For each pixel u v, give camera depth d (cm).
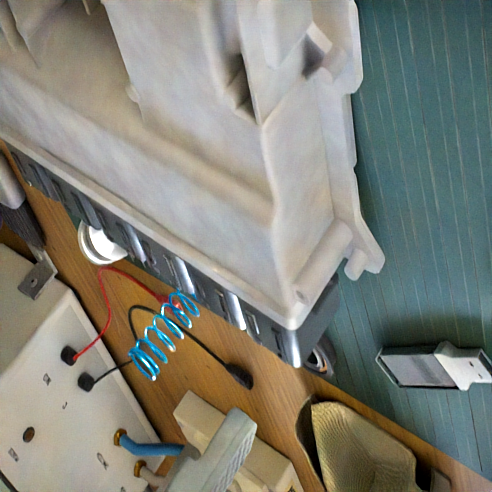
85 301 72.3
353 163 30.7
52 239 66.9
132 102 32.8
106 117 33.5
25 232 65.7
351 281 37.6
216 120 28.4
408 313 36.1
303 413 50.9
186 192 32.2
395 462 48.2
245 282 33.9
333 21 25.9
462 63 24.8
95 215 41.6
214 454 31.6
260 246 30.9
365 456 50.4
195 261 35.5
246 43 24.8
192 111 29.1
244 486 64.3
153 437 84.1
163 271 39.7
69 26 34.7
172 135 31.3
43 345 69.7
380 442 47.9
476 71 24.6
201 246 34.7
